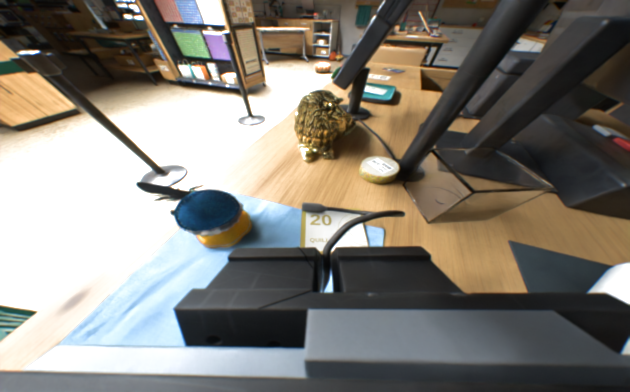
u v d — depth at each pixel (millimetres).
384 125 400
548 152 289
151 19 2450
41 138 1864
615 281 137
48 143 1802
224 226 169
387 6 254
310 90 3150
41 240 1072
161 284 162
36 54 763
